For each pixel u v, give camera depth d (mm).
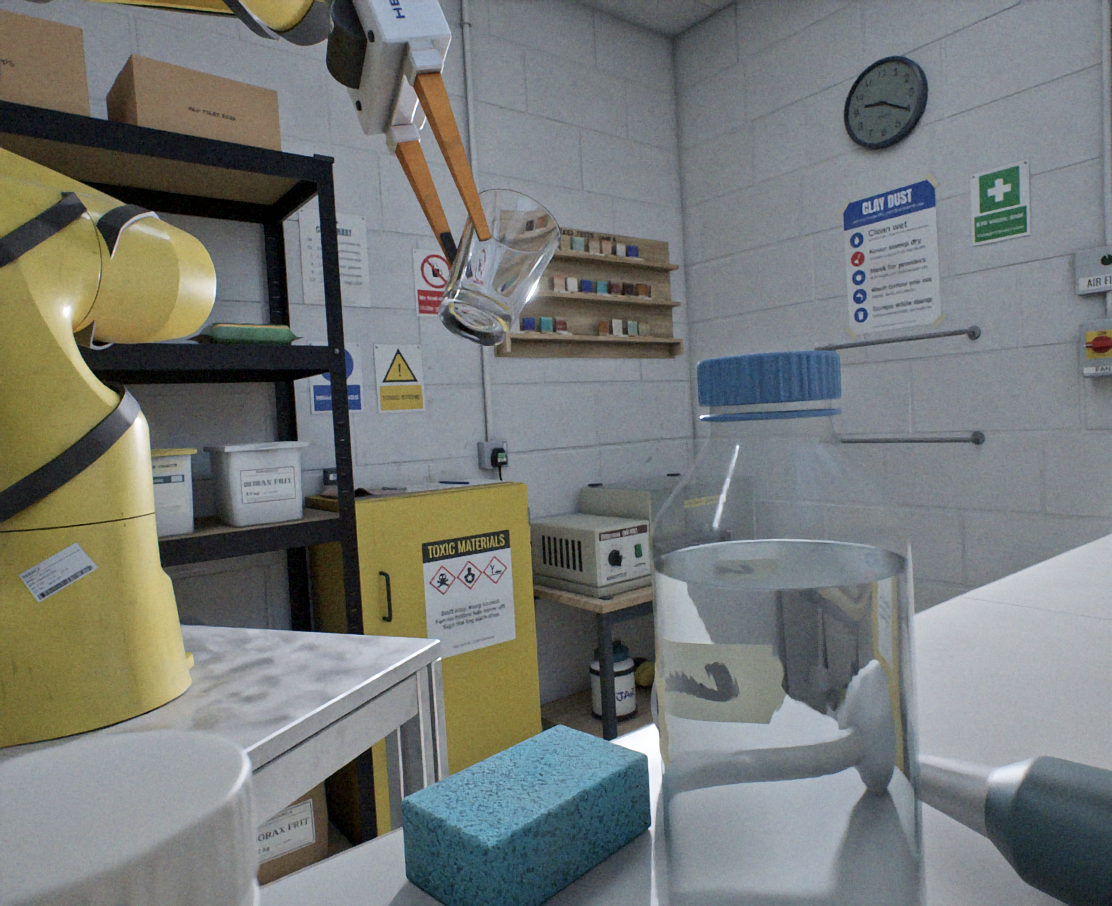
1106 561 951
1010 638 670
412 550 1847
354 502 1670
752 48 2628
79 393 522
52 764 113
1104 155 1829
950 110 2120
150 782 105
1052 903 323
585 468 2627
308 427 2025
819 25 2420
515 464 2444
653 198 2841
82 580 524
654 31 2852
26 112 1309
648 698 2480
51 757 116
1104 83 1820
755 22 2611
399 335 2192
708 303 2867
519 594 2045
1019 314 2018
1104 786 301
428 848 347
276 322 1950
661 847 378
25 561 512
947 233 2151
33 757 116
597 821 364
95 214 546
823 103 2427
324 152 2055
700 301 2898
